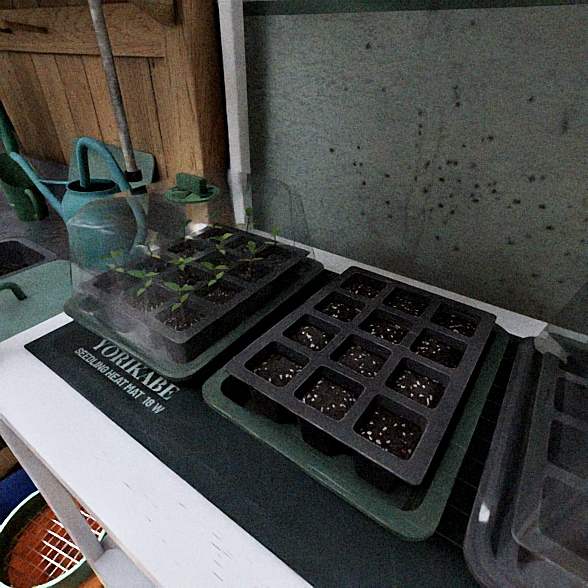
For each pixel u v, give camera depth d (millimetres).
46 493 440
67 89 711
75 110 727
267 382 249
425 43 373
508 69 345
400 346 282
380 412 242
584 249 374
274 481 245
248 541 219
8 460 923
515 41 333
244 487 241
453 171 412
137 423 281
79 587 708
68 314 341
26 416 289
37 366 335
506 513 227
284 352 284
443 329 300
